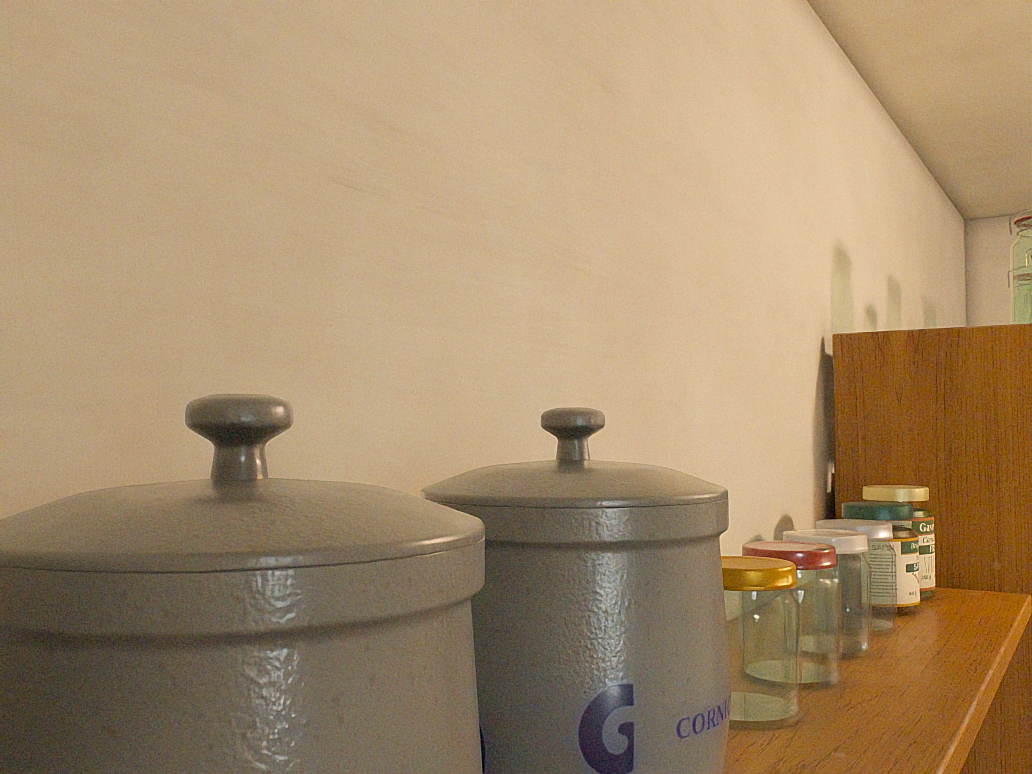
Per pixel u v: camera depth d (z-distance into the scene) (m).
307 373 0.481
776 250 1.163
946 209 2.389
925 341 1.264
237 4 0.448
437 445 0.572
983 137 1.923
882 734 0.615
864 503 1.047
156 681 0.211
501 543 0.388
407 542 0.233
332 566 0.219
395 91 0.546
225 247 0.438
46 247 0.365
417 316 0.558
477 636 0.393
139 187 0.400
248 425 0.266
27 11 0.360
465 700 0.259
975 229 2.671
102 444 0.383
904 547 1.000
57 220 0.369
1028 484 1.198
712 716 0.402
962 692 0.713
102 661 0.212
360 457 0.513
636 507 0.383
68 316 0.372
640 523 0.383
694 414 0.923
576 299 0.725
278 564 0.214
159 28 0.411
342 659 0.224
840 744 0.596
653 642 0.385
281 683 0.216
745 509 1.043
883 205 1.722
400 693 0.234
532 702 0.379
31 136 0.361
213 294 0.432
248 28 0.453
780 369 1.165
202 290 0.427
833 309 1.394
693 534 0.396
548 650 0.380
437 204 0.578
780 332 1.169
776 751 0.583
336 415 0.498
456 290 0.592
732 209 1.030
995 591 1.213
